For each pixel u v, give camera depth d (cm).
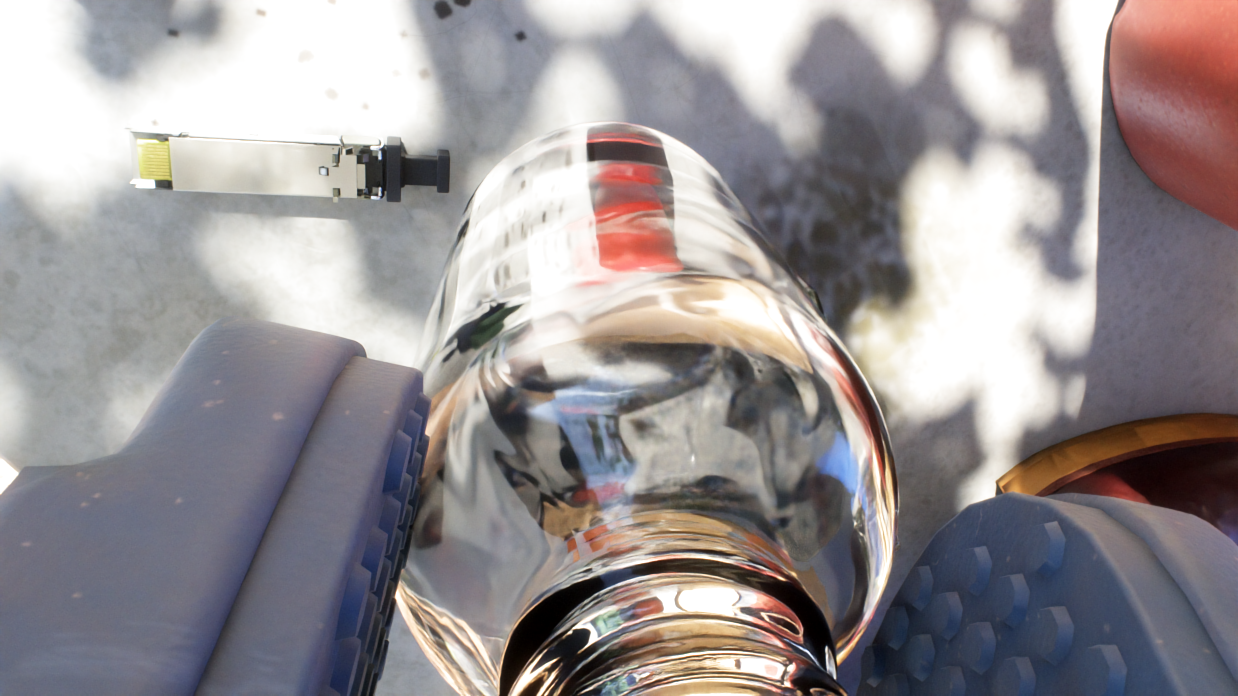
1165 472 32.4
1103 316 33.2
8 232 24.1
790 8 26.5
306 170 24.2
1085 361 33.8
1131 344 34.0
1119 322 33.5
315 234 25.9
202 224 25.1
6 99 23.0
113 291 25.2
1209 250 33.2
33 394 25.8
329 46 24.2
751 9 26.3
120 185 24.3
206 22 23.3
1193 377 35.3
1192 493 31.8
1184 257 33.1
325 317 26.8
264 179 24.0
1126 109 29.1
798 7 26.6
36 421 26.1
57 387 25.8
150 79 23.5
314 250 26.0
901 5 27.3
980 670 5.9
